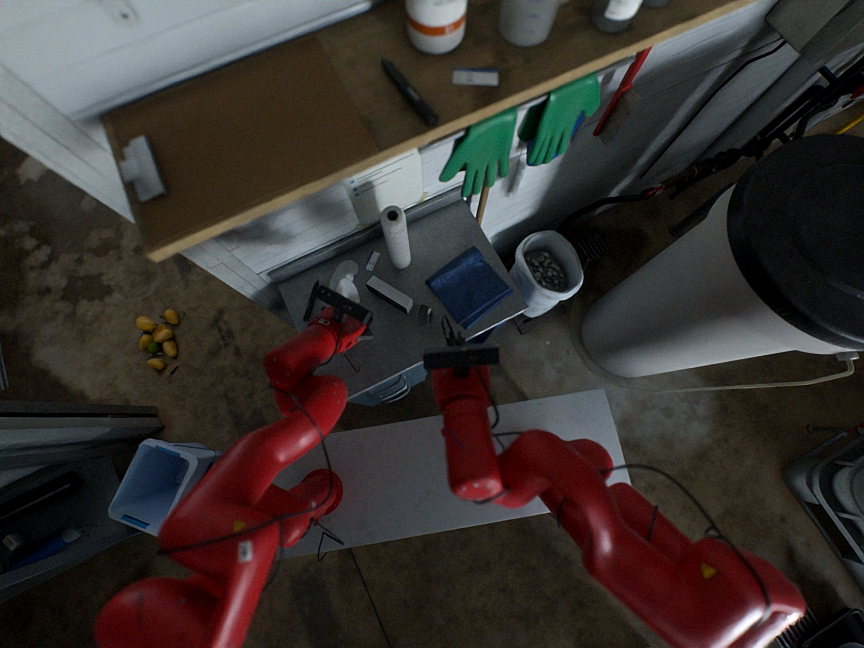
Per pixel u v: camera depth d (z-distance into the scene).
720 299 0.993
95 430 1.456
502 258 1.950
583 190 1.608
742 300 0.903
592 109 0.659
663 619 0.420
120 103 0.497
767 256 0.819
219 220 0.454
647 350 1.417
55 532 1.480
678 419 1.792
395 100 0.495
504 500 0.505
